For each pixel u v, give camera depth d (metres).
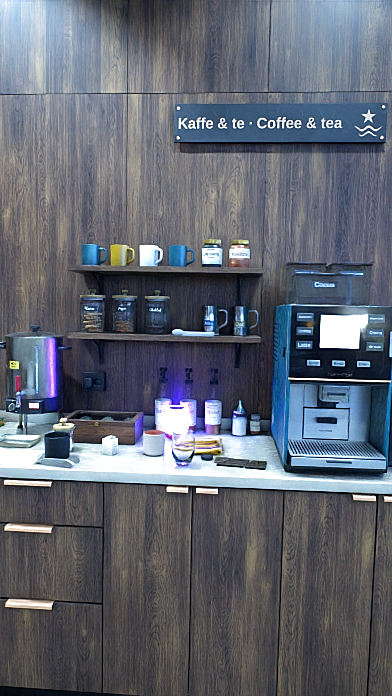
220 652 1.593
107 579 1.598
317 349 1.530
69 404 2.179
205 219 2.074
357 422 1.710
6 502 1.599
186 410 1.949
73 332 2.010
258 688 1.594
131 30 2.031
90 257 1.979
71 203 2.106
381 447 1.577
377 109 1.974
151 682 1.617
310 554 1.546
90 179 2.092
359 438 1.714
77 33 2.046
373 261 2.043
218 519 1.557
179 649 1.601
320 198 2.036
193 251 1.969
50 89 2.072
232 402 2.131
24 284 2.148
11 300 2.158
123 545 1.584
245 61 2.012
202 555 1.570
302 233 2.053
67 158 2.091
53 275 2.137
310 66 1.997
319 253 2.055
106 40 2.041
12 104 2.088
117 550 1.587
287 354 1.541
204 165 2.056
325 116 1.990
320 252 2.054
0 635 1.639
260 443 1.913
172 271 1.900
